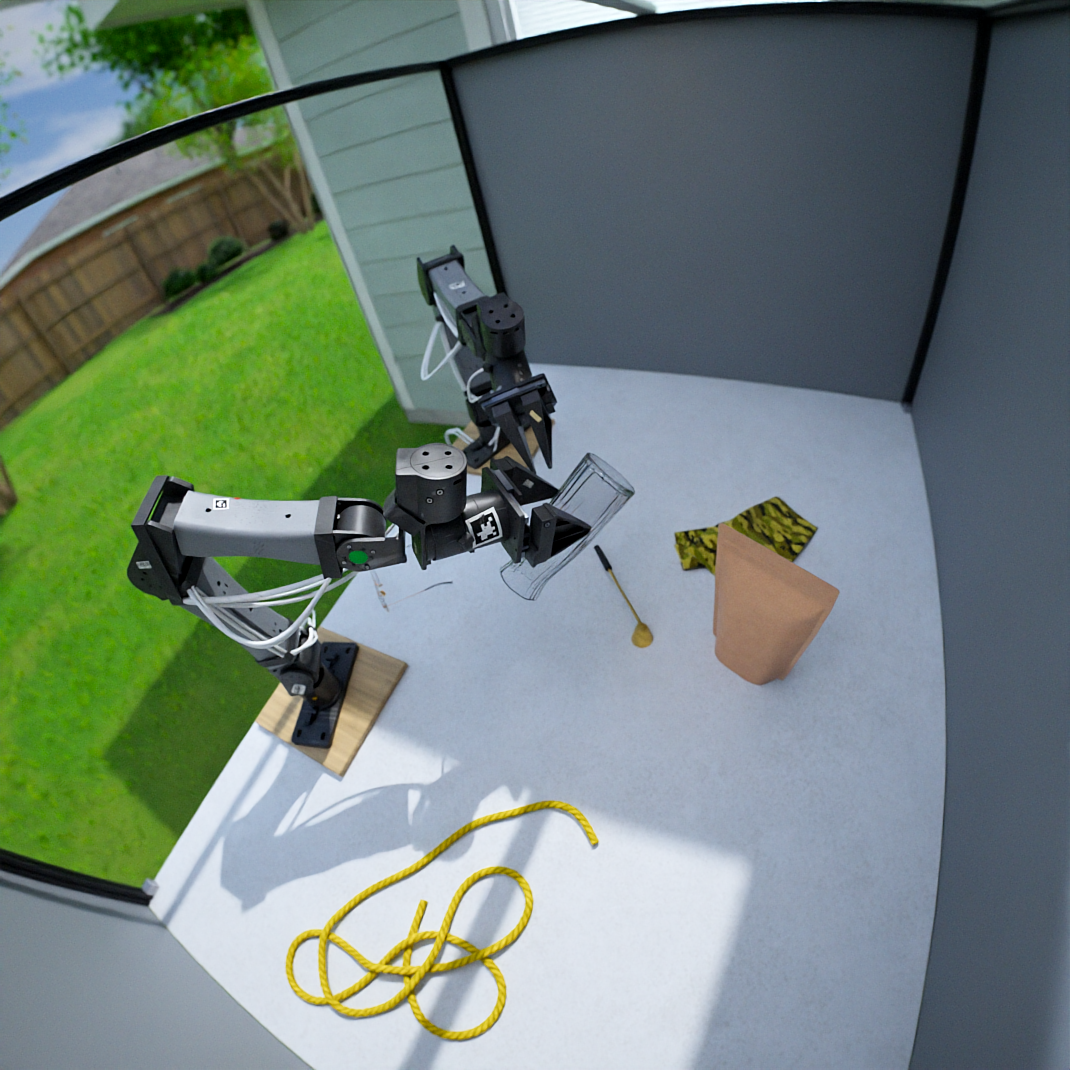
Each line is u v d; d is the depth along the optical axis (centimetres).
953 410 71.4
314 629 70.6
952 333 72.9
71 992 28.8
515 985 46.2
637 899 50.9
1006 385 52.0
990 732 43.0
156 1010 34.9
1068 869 23.9
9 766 169.9
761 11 57.7
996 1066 20.5
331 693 74.6
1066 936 21.1
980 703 47.1
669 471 99.6
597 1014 42.4
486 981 46.9
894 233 76.1
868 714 59.1
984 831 37.5
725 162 81.6
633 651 74.7
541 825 59.6
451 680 77.4
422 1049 41.8
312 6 132.3
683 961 44.8
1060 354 38.8
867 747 56.1
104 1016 28.9
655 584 82.1
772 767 58.1
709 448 101.9
